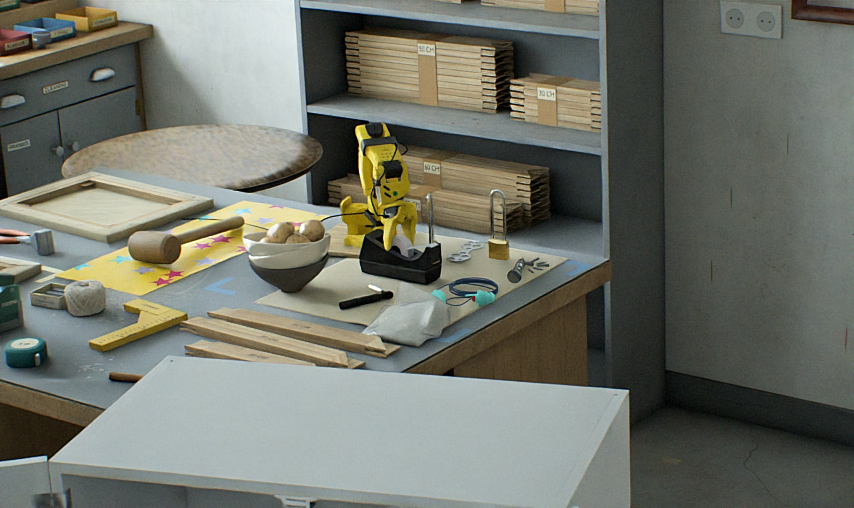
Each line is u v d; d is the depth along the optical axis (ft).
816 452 16.475
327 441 7.333
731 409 17.171
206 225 13.107
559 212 17.683
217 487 7.089
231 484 7.067
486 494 6.842
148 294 12.189
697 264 17.004
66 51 19.197
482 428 7.385
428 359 10.982
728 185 16.591
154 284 12.347
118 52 19.940
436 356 11.029
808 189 16.146
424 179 17.956
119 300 12.106
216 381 7.948
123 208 13.931
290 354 11.022
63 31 19.542
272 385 7.881
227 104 19.817
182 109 20.221
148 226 13.452
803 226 16.273
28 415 11.934
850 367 16.387
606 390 7.682
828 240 16.170
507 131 16.743
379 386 7.823
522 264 12.306
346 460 7.164
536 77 17.041
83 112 19.675
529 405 7.574
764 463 16.317
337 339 11.144
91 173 14.640
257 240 12.192
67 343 11.433
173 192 14.075
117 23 20.126
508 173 17.338
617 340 16.704
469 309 11.670
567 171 17.501
